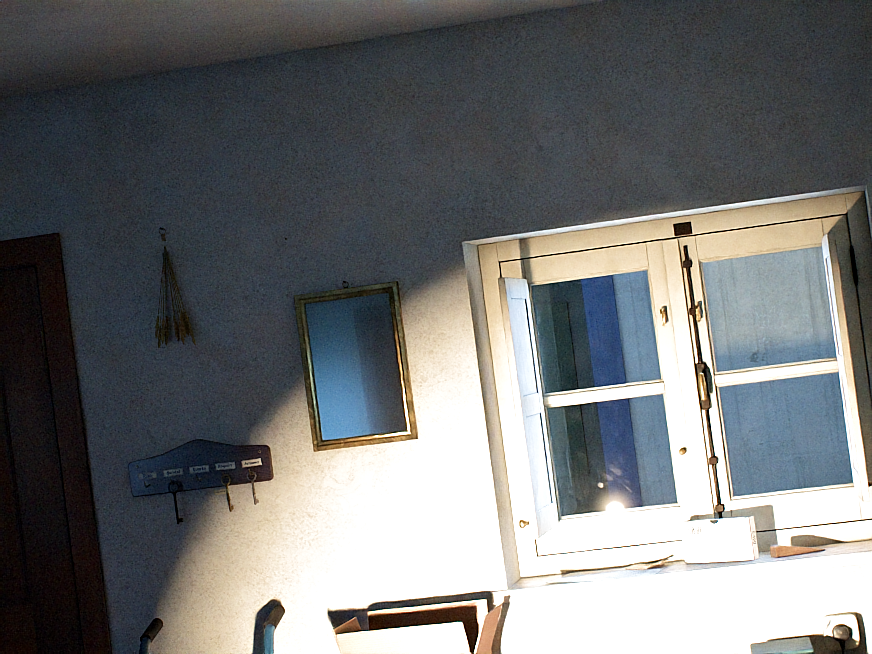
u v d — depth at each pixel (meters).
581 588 5.075
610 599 5.092
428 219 5.173
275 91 5.246
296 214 5.237
